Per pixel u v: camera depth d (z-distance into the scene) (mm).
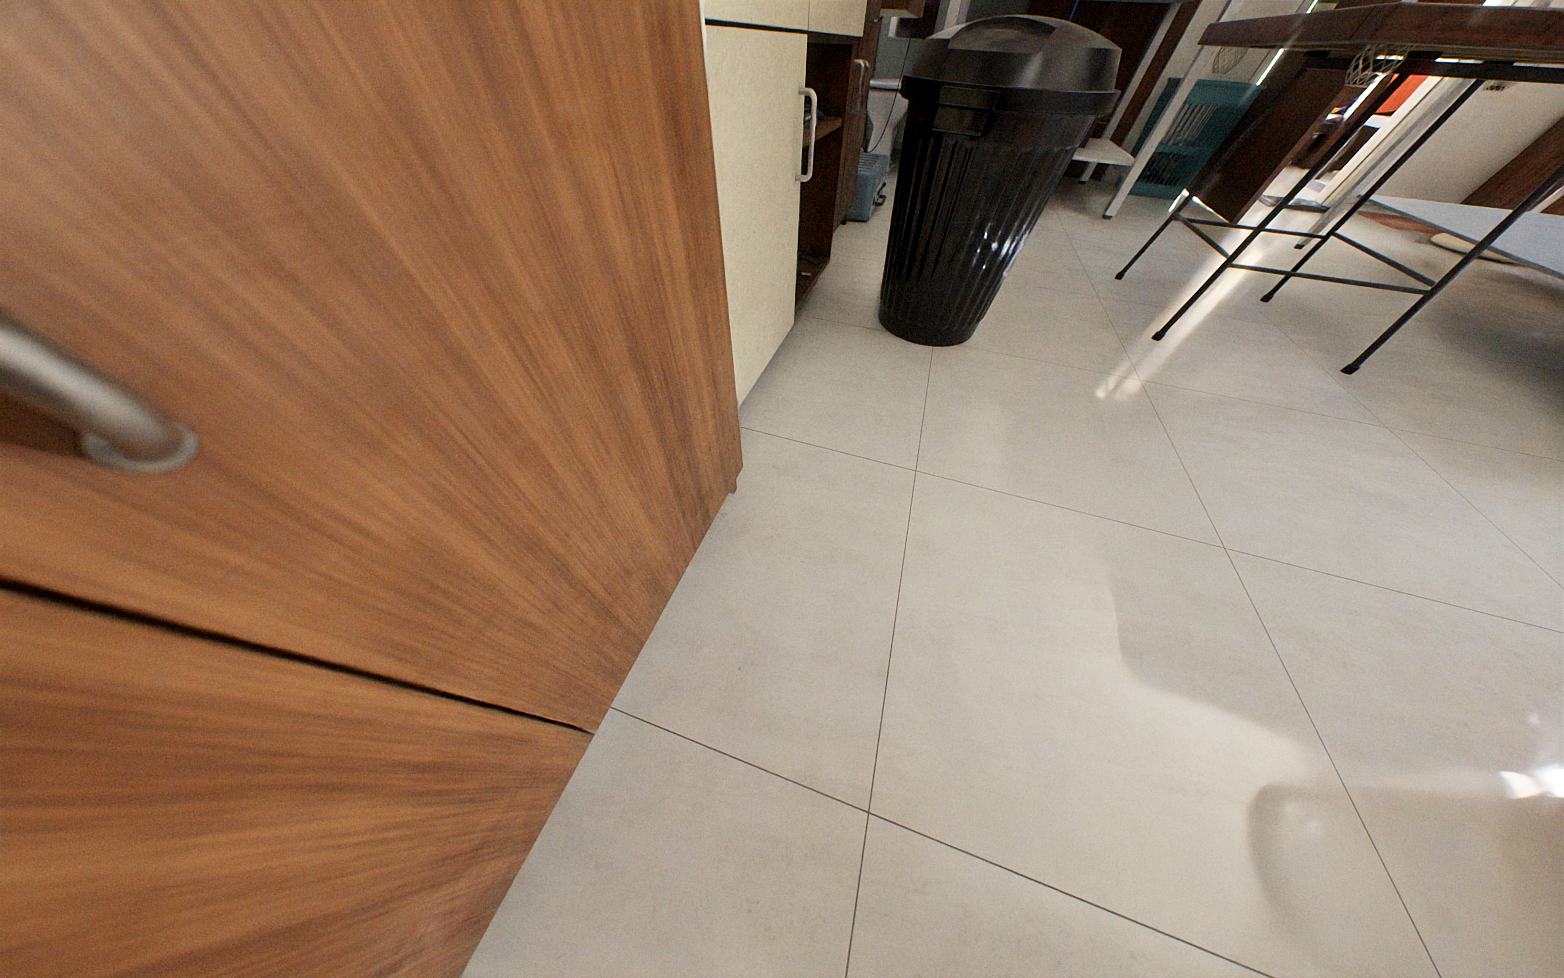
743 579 621
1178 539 709
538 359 225
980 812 443
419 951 258
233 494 127
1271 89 2116
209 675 133
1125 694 532
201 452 119
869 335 1156
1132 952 379
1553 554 722
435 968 277
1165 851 428
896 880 404
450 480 194
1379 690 550
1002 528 709
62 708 108
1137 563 671
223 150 109
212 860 146
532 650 286
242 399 124
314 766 170
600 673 392
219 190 110
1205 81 2065
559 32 187
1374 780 479
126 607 114
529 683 292
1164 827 441
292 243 125
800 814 436
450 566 207
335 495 153
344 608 166
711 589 607
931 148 804
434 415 179
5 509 93
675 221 313
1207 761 485
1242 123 2262
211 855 146
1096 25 2249
